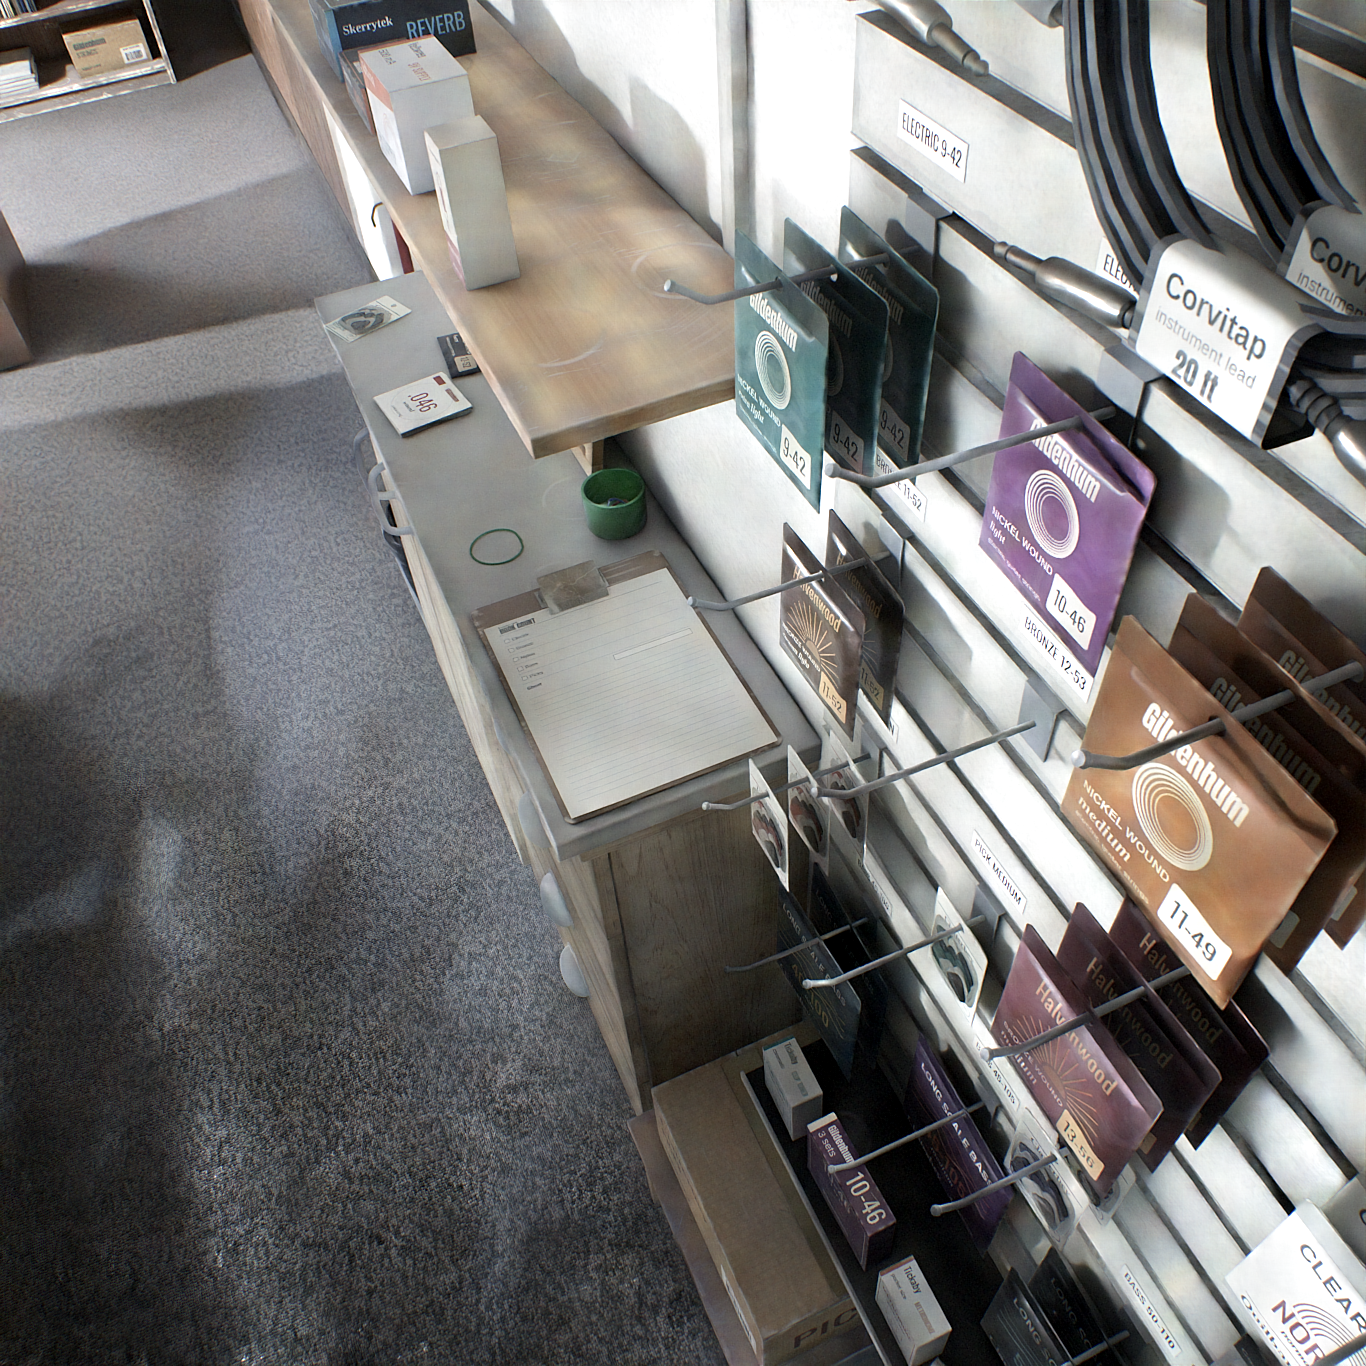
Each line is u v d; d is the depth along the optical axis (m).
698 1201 1.321
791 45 0.758
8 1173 1.821
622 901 1.242
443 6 1.209
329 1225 1.748
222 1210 1.769
